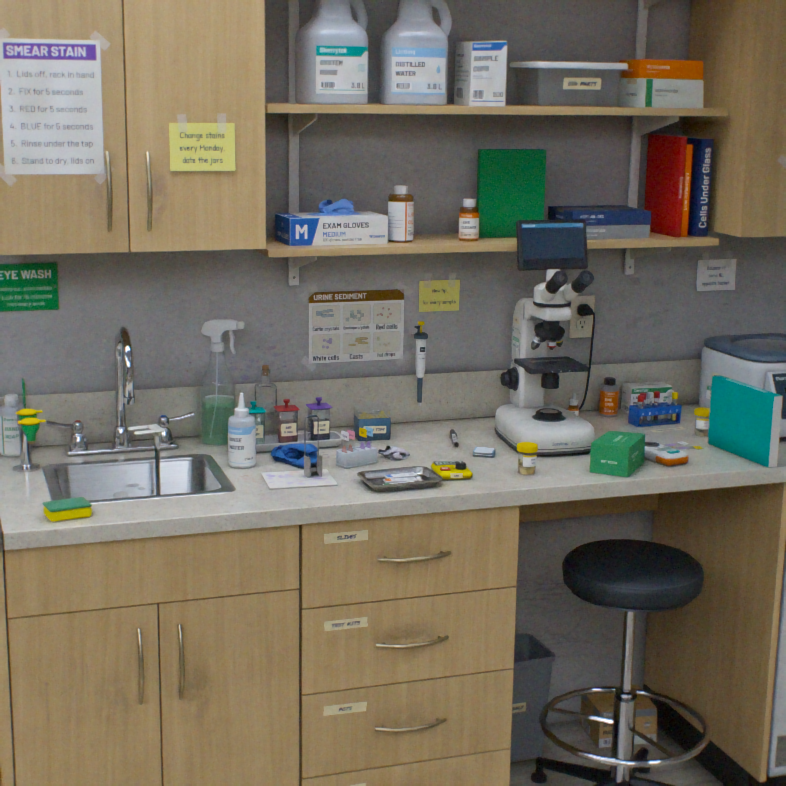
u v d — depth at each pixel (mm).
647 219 3441
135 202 2922
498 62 3242
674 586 3164
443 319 3556
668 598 3159
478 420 3600
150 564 2801
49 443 3287
